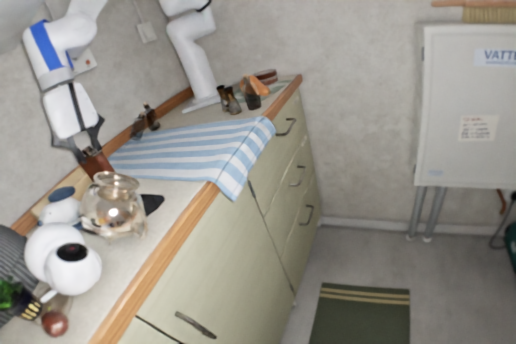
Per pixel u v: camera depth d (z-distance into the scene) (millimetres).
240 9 768
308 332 913
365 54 728
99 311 241
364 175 1061
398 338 774
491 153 623
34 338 217
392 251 1102
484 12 437
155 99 881
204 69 785
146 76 828
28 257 234
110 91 698
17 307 218
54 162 549
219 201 467
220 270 472
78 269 241
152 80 857
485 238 955
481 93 534
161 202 395
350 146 993
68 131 401
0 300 217
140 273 280
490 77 495
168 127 751
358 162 1029
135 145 702
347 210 1246
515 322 623
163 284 335
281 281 790
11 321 245
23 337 219
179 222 345
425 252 1032
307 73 854
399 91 762
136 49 767
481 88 526
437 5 483
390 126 862
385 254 1103
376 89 793
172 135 661
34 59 321
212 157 472
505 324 637
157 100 891
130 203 316
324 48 768
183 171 463
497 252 874
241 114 642
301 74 849
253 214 595
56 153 553
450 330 720
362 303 943
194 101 844
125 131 755
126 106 764
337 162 1073
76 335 216
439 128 660
